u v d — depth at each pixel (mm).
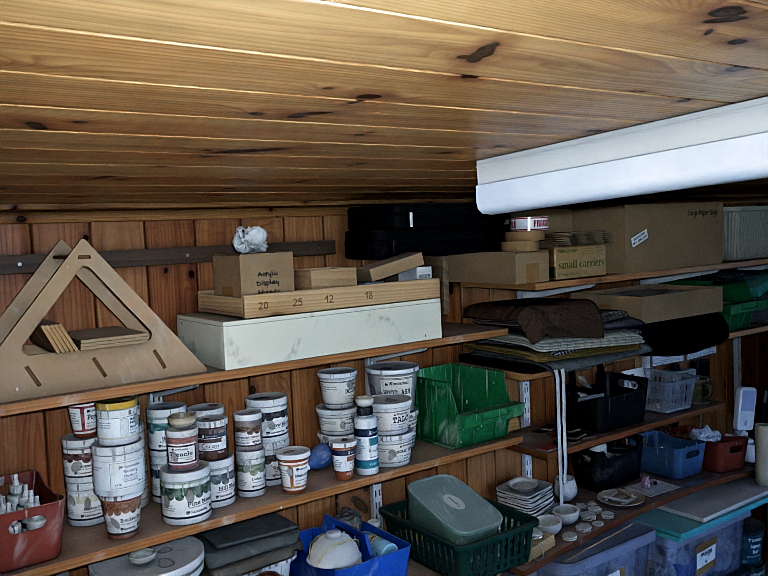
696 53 683
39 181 1194
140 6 465
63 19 479
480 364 2123
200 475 1500
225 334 1514
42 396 1343
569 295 2491
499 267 1993
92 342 1371
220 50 564
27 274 1543
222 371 1512
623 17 558
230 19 499
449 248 1947
